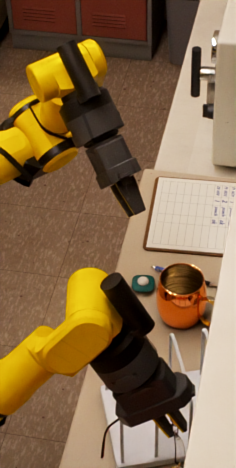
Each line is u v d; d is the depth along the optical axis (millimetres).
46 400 2993
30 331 3180
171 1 3940
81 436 1807
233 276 896
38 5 4089
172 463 1762
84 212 3553
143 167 3711
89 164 3732
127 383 1470
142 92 4028
